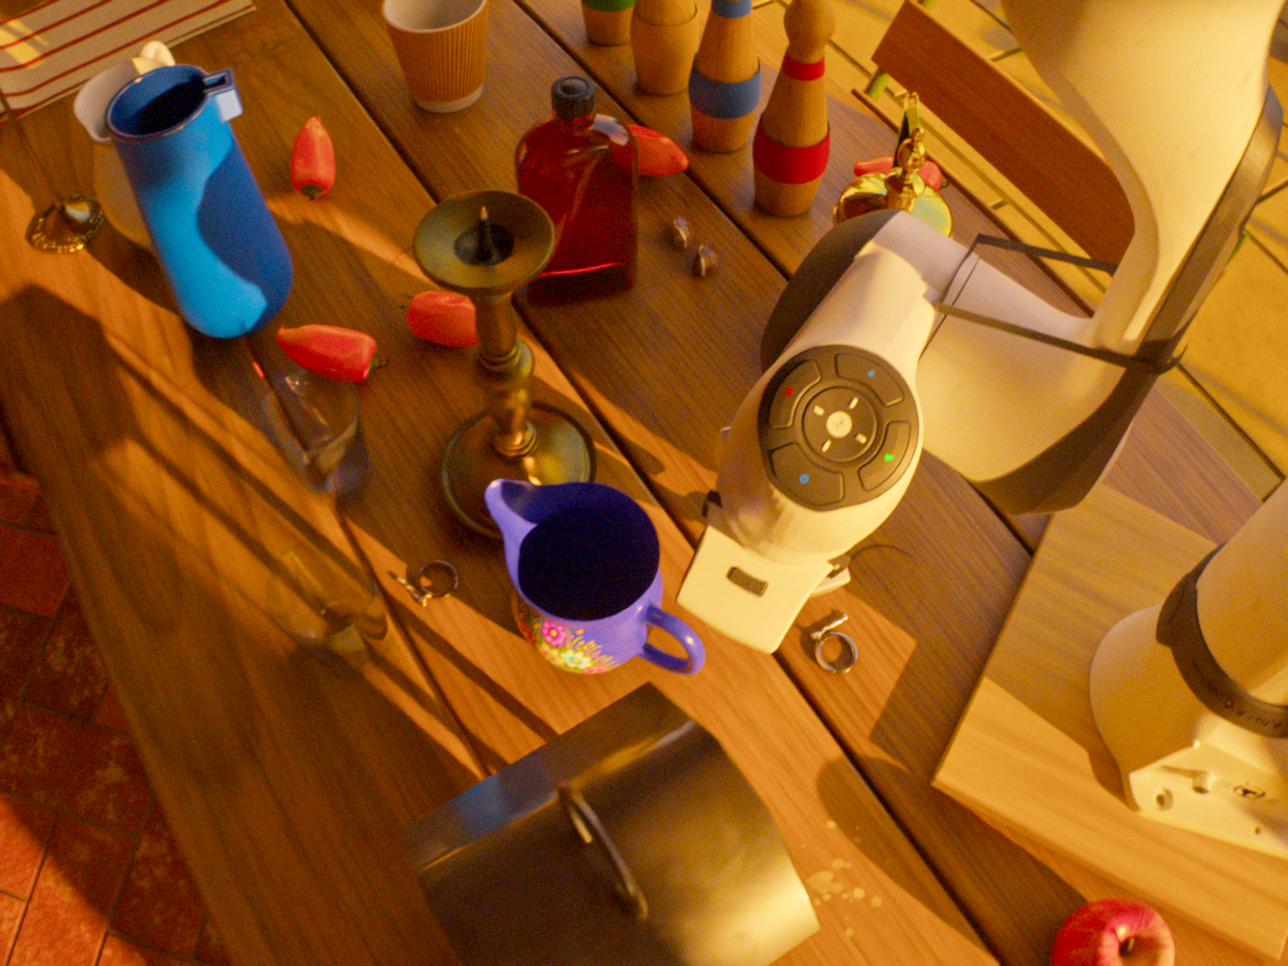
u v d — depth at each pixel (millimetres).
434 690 1533
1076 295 950
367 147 1002
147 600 768
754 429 458
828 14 777
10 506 1673
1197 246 379
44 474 821
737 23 873
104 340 889
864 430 446
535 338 889
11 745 1471
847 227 511
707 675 745
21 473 854
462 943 423
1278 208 2054
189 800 695
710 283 917
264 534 796
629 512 685
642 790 456
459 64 971
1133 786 676
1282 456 1742
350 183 978
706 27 892
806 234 947
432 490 816
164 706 727
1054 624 746
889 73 1048
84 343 887
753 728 727
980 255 939
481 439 801
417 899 667
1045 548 776
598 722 516
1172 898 647
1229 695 579
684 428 844
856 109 1033
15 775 1448
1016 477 500
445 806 498
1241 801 660
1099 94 344
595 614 741
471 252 608
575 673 745
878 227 499
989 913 663
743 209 961
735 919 454
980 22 2320
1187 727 618
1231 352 1854
